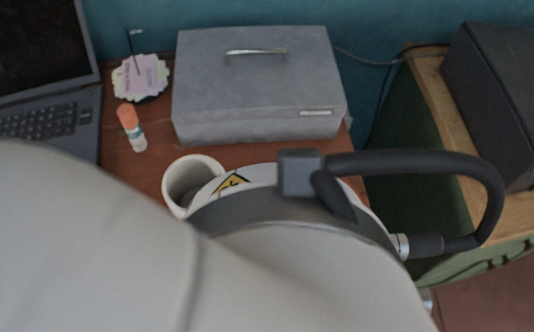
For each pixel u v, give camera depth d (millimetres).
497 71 543
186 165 483
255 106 524
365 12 688
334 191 90
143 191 544
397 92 871
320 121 565
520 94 520
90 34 613
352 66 825
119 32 628
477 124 619
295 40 598
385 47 783
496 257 905
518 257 1107
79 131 568
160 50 691
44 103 592
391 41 768
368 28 727
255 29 606
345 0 657
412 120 814
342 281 65
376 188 1075
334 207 90
